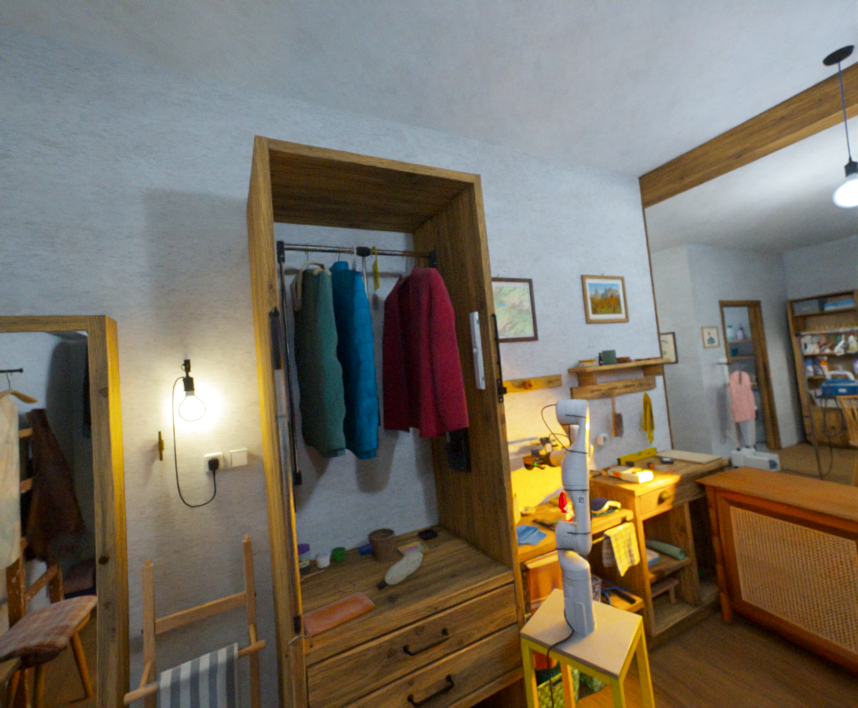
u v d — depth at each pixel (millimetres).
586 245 2556
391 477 1819
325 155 1228
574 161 2564
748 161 2381
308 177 1336
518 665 1389
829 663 1875
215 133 1615
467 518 1659
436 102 1879
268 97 1724
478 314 1507
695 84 1934
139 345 1434
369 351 1264
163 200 1510
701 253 4992
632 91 1933
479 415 1539
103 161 1439
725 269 5214
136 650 1357
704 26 1601
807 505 1785
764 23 1627
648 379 2684
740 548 2062
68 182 1389
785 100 2144
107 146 1448
